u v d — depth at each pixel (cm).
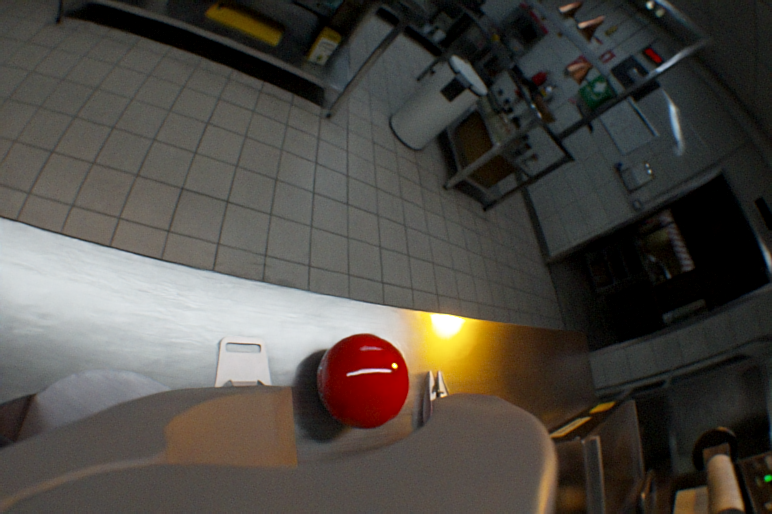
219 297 19.9
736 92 143.9
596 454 24.9
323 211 147.9
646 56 224.7
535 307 255.5
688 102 191.3
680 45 191.5
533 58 365.0
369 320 27.4
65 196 73.1
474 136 230.8
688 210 535.1
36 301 11.4
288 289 23.6
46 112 71.5
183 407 5.2
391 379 19.3
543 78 335.4
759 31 71.9
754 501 12.7
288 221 132.9
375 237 163.2
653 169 223.3
